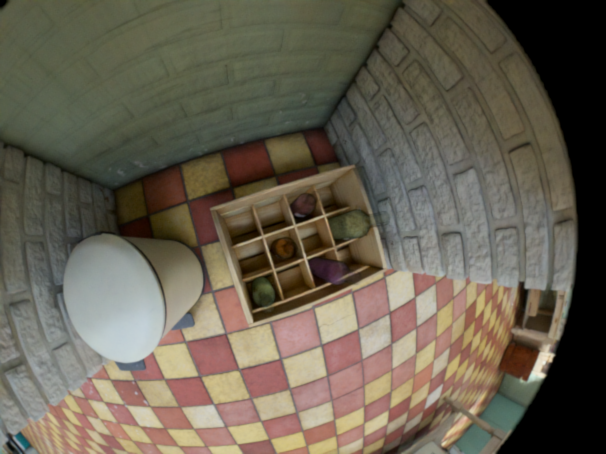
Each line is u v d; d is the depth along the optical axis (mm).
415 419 591
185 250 583
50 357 224
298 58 327
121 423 614
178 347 645
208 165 684
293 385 632
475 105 126
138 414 620
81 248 294
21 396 99
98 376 632
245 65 328
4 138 174
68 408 606
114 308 273
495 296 630
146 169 637
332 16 207
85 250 291
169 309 339
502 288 632
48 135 270
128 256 297
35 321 222
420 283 651
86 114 289
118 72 238
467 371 599
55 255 336
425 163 300
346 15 200
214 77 342
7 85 92
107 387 628
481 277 193
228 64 317
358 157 546
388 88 308
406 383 619
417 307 645
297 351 643
